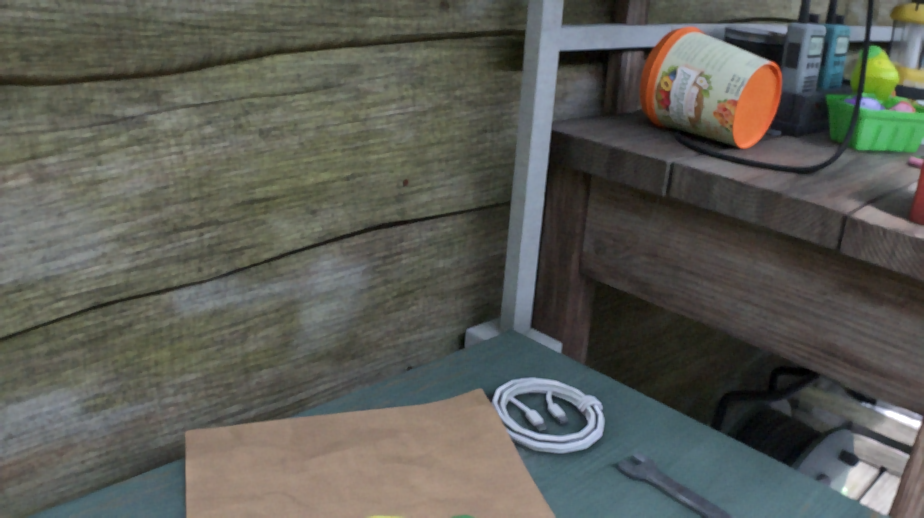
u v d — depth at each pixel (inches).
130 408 25.47
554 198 34.64
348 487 22.86
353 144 28.45
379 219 30.13
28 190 21.06
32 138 20.79
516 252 32.90
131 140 22.80
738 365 60.92
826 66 36.99
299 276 28.91
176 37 22.41
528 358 30.93
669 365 51.60
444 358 30.55
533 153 31.27
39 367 22.98
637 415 27.51
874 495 48.73
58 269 22.18
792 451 37.74
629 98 37.29
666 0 38.63
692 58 31.35
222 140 24.87
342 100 27.65
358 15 26.55
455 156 32.06
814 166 28.75
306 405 30.69
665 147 31.19
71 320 23.35
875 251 24.12
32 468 23.53
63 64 20.38
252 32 24.04
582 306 36.20
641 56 36.92
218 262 25.84
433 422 26.32
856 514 22.74
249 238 26.43
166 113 23.35
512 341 32.17
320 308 29.96
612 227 33.17
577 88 36.32
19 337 22.33
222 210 25.48
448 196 32.33
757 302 28.93
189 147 24.14
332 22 25.93
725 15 42.91
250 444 24.52
